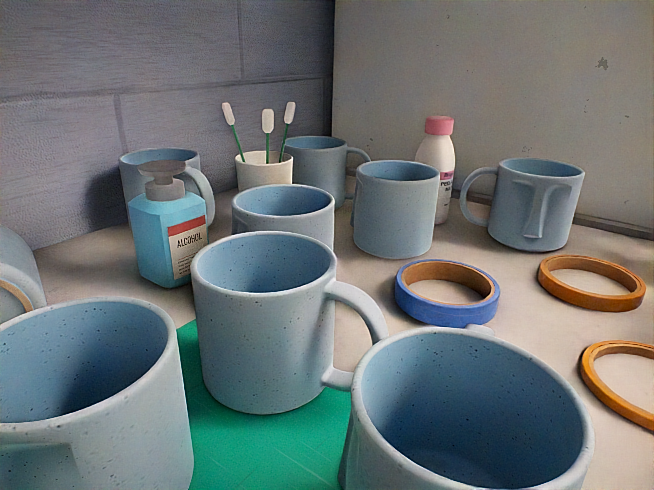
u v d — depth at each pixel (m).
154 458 0.190
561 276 0.456
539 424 0.192
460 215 0.611
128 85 0.531
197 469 0.242
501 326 0.373
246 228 0.361
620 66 0.542
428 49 0.673
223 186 0.692
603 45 0.546
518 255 0.499
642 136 0.551
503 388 0.207
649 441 0.267
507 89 0.626
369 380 0.194
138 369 0.245
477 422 0.223
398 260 0.482
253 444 0.257
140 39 0.528
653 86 0.530
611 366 0.329
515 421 0.206
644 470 0.249
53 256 0.475
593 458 0.256
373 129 0.773
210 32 0.602
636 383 0.313
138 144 0.561
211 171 0.665
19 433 0.154
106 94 0.513
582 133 0.588
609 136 0.571
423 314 0.374
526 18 0.585
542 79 0.596
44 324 0.221
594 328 0.373
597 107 0.569
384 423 0.221
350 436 0.195
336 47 0.765
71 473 0.166
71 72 0.478
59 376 0.234
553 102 0.597
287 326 0.247
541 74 0.595
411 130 0.731
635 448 0.262
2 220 0.462
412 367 0.215
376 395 0.206
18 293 0.295
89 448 0.165
